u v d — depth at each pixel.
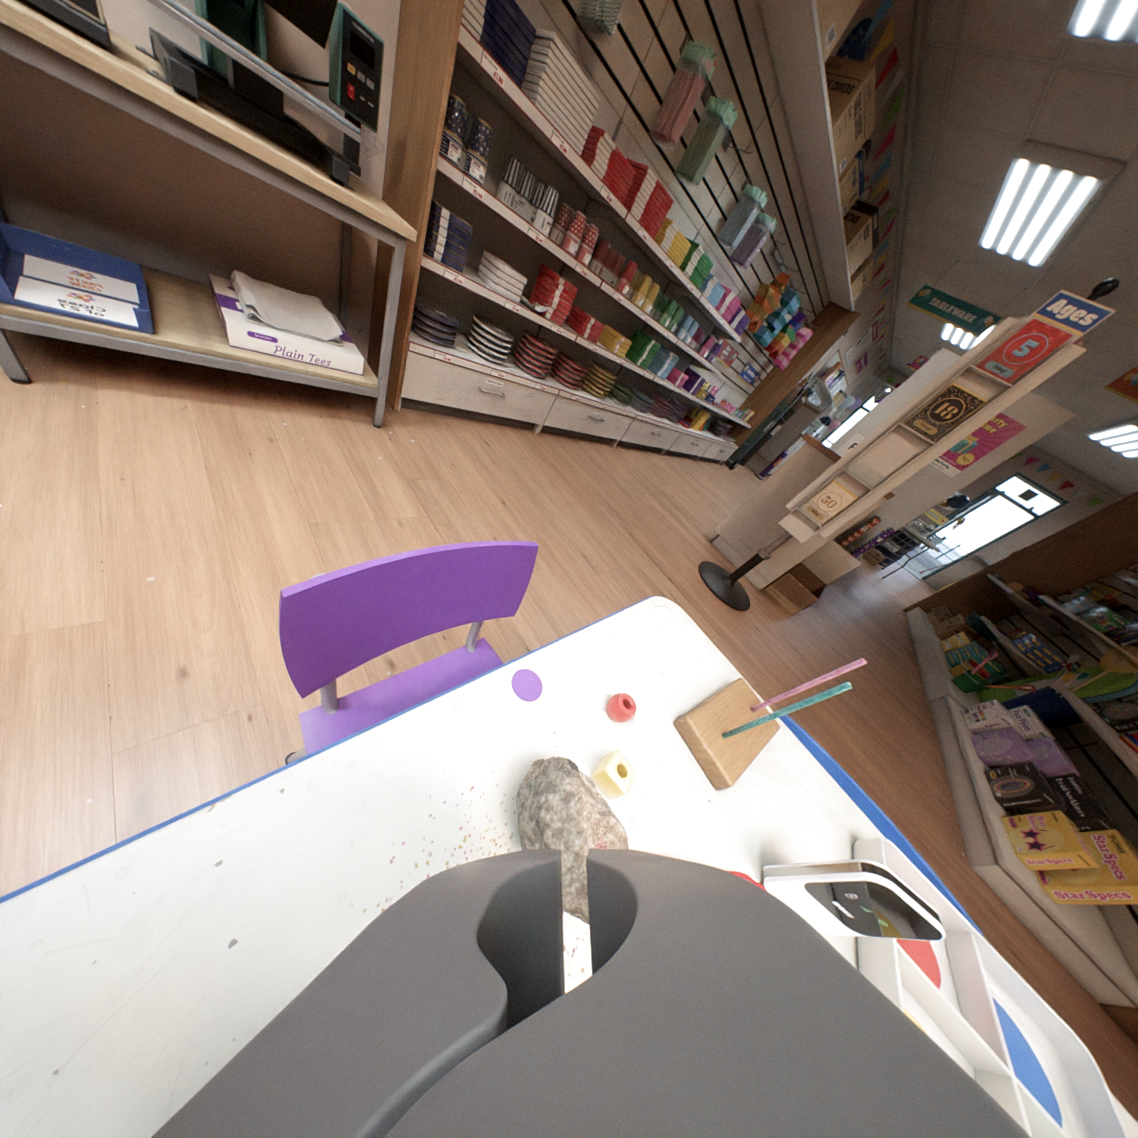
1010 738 1.879
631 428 2.914
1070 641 2.834
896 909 0.217
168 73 0.706
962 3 1.865
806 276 3.293
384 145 1.244
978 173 2.638
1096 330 3.237
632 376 2.988
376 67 0.969
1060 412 2.053
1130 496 3.102
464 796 0.218
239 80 0.784
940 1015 0.257
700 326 2.985
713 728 0.339
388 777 0.205
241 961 0.140
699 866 0.068
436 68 0.979
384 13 1.043
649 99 1.561
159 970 0.130
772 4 1.478
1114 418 4.232
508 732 0.259
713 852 0.273
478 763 0.235
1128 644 2.322
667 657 0.415
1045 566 3.502
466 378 1.704
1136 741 1.647
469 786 0.223
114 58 0.642
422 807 0.203
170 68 0.671
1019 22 1.792
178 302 1.083
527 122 1.302
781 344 3.678
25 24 0.556
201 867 0.151
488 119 1.327
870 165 2.674
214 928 0.142
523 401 2.023
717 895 0.052
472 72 1.188
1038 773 1.617
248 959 0.141
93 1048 0.115
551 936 0.071
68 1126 0.105
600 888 0.071
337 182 0.917
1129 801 1.667
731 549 2.450
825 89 1.688
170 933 0.136
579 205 1.736
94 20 0.622
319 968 0.148
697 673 0.422
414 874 0.183
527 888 0.067
